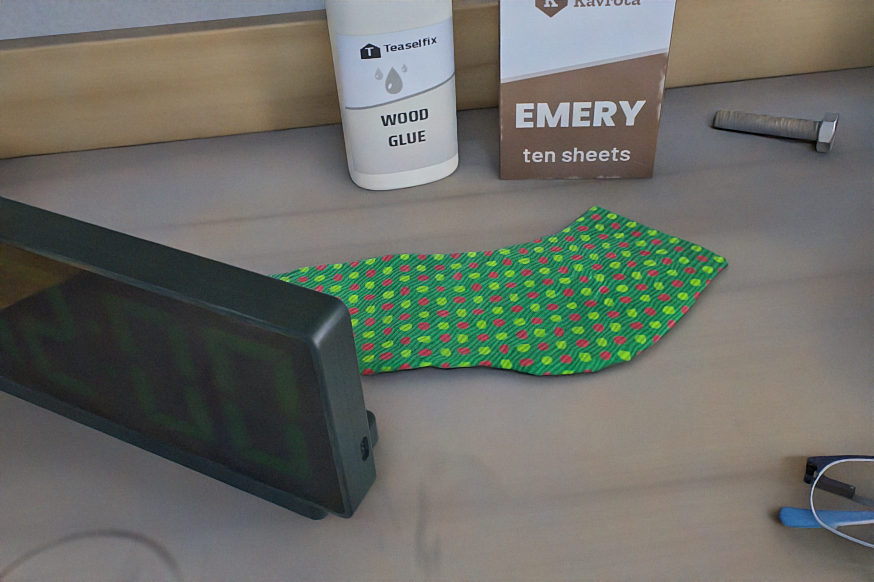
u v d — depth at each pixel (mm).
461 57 446
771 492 270
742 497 269
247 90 443
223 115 451
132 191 423
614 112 386
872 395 299
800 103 456
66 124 443
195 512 275
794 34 462
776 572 249
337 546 263
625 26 359
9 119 437
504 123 392
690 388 305
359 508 273
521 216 391
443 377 316
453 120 399
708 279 344
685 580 249
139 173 435
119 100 438
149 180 430
